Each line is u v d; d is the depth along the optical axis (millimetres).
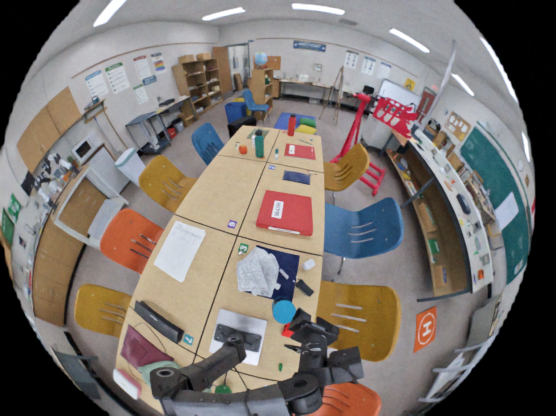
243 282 508
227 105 2572
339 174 1269
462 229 483
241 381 246
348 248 834
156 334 322
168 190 1060
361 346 339
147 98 2003
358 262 1142
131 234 676
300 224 640
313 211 731
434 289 613
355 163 1080
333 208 1027
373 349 278
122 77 1223
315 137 1243
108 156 1294
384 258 1131
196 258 568
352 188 1746
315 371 117
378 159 2235
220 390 185
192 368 132
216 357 193
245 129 1331
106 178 1353
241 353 254
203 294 472
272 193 799
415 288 846
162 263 534
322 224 681
